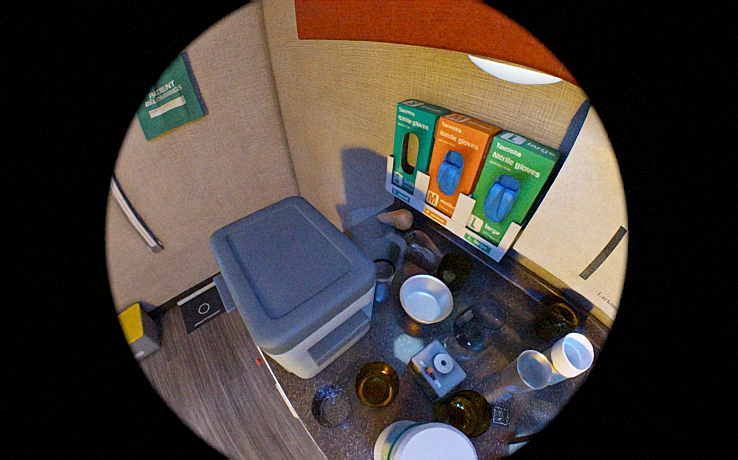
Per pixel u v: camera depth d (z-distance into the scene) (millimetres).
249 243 396
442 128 500
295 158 1454
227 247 386
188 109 937
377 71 638
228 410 1077
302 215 448
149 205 1073
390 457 227
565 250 373
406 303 566
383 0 209
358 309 383
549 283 535
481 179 487
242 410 1085
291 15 783
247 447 957
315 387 436
